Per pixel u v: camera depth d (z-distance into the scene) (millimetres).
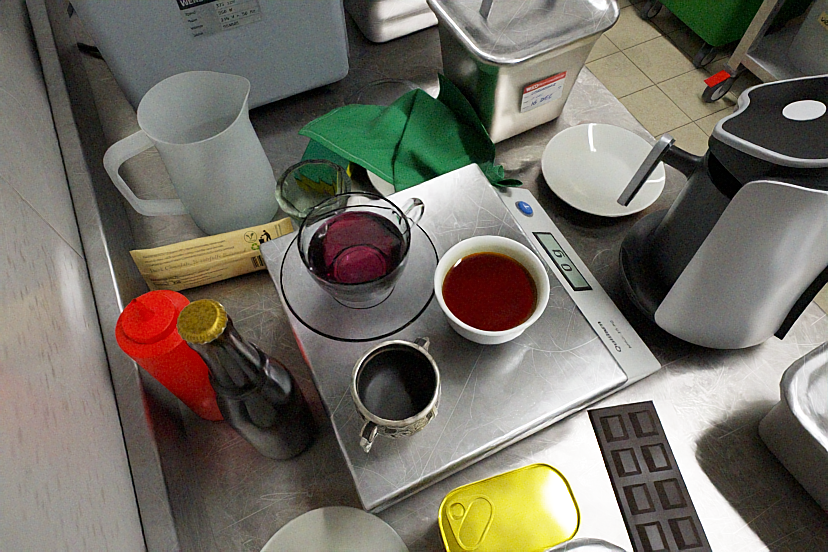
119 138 720
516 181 614
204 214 597
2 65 538
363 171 688
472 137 673
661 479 498
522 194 633
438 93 755
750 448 515
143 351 400
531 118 690
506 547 403
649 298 541
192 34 601
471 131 675
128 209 663
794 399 434
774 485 499
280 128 726
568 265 574
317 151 674
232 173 562
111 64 595
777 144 389
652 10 2121
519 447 517
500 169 638
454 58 647
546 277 436
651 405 532
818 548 474
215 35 614
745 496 494
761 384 545
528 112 675
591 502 493
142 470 425
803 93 416
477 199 550
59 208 521
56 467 332
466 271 458
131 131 726
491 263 462
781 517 486
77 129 606
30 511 291
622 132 685
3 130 470
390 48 803
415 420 380
